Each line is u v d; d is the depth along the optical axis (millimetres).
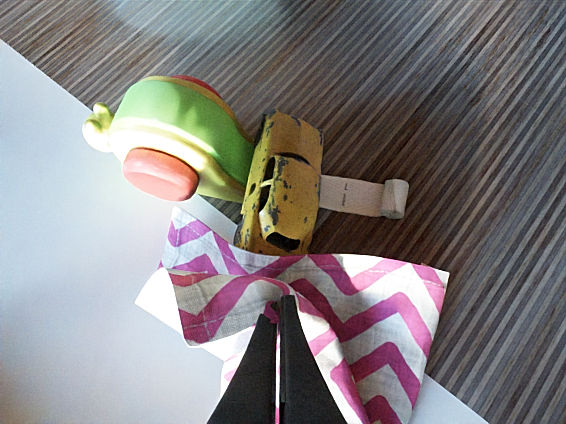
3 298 225
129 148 203
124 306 220
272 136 211
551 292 210
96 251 233
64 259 232
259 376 101
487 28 279
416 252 222
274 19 292
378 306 202
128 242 234
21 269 231
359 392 195
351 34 283
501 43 273
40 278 229
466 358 200
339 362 187
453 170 239
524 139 245
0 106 277
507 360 199
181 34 292
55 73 284
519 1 286
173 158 197
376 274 200
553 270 214
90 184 250
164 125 186
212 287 137
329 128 255
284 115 221
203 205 240
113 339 214
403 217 230
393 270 198
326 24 288
